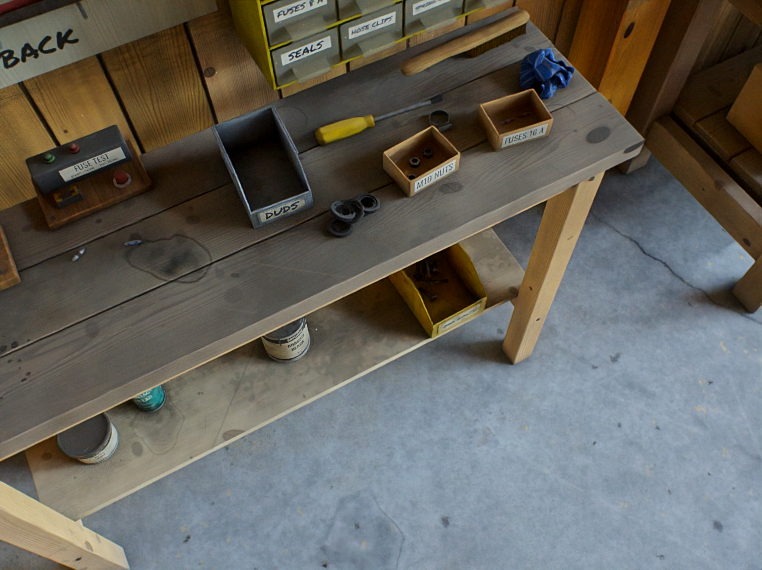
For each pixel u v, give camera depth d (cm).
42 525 128.5
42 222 112.2
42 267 108.0
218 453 185.0
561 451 183.9
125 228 111.4
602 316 203.2
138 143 139.1
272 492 179.8
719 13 203.6
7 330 102.7
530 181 114.8
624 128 120.1
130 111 129.2
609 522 174.9
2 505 115.5
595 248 214.7
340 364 164.5
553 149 118.0
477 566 170.3
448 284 174.2
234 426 157.4
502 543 172.9
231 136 115.0
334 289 106.3
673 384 192.6
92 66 118.3
